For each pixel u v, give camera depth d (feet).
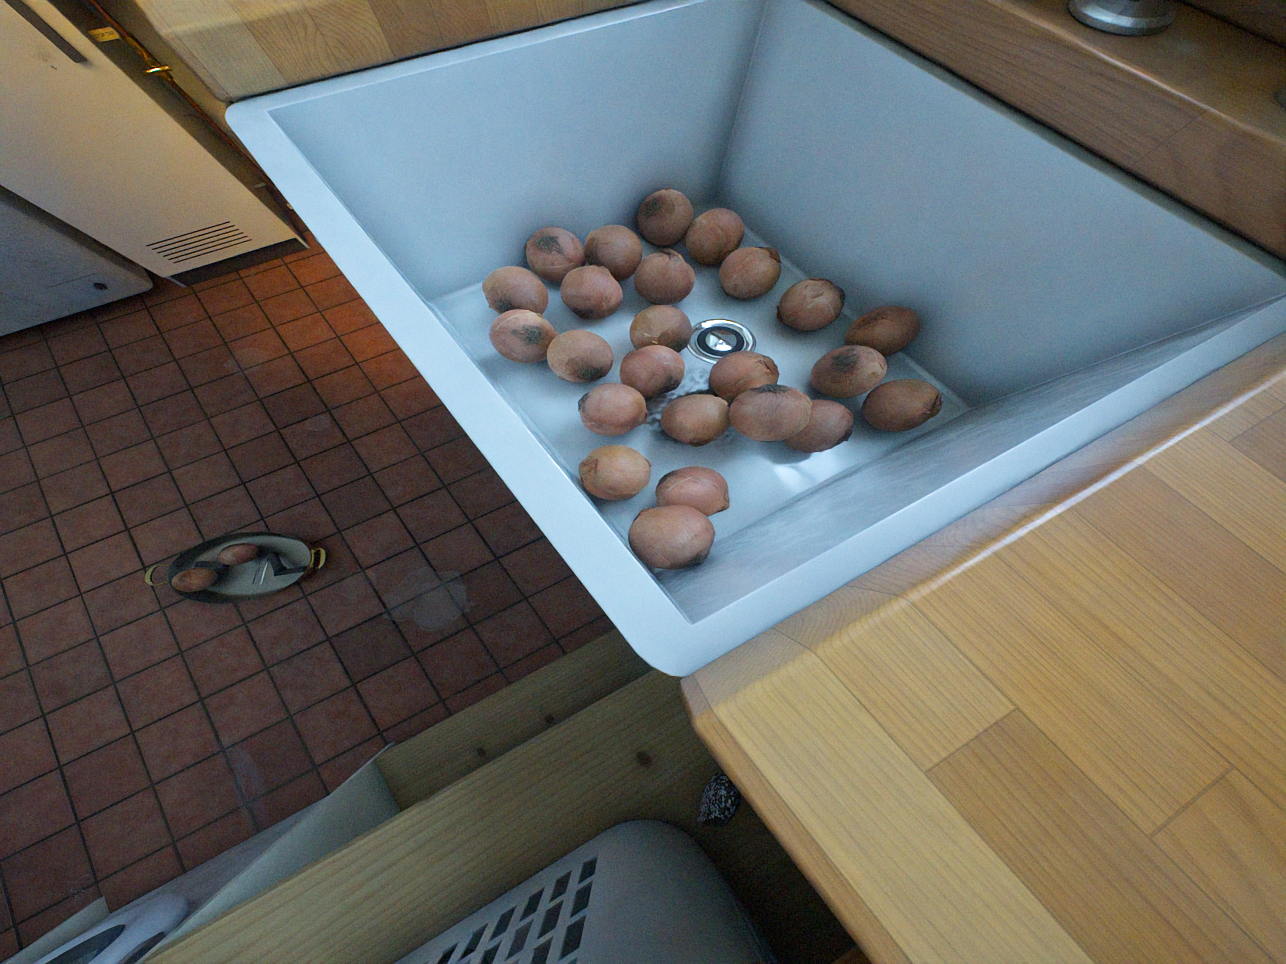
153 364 3.867
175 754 2.806
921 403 1.238
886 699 0.400
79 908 2.522
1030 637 0.422
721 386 1.328
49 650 3.010
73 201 3.176
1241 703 0.405
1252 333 0.731
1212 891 0.353
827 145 1.283
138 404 3.721
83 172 3.056
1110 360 1.035
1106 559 0.452
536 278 1.412
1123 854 0.361
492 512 3.440
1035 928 0.343
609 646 2.868
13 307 3.621
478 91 1.038
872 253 1.397
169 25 0.767
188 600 3.151
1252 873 0.358
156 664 2.997
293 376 3.854
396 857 1.443
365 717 2.905
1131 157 0.849
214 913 1.566
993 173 1.014
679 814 1.503
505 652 3.070
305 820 2.047
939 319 1.362
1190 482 0.486
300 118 0.929
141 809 2.697
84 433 3.612
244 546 3.133
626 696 1.633
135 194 3.304
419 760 2.613
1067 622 0.428
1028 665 0.413
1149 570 0.449
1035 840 0.363
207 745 2.827
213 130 4.263
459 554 3.312
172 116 3.060
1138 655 0.418
